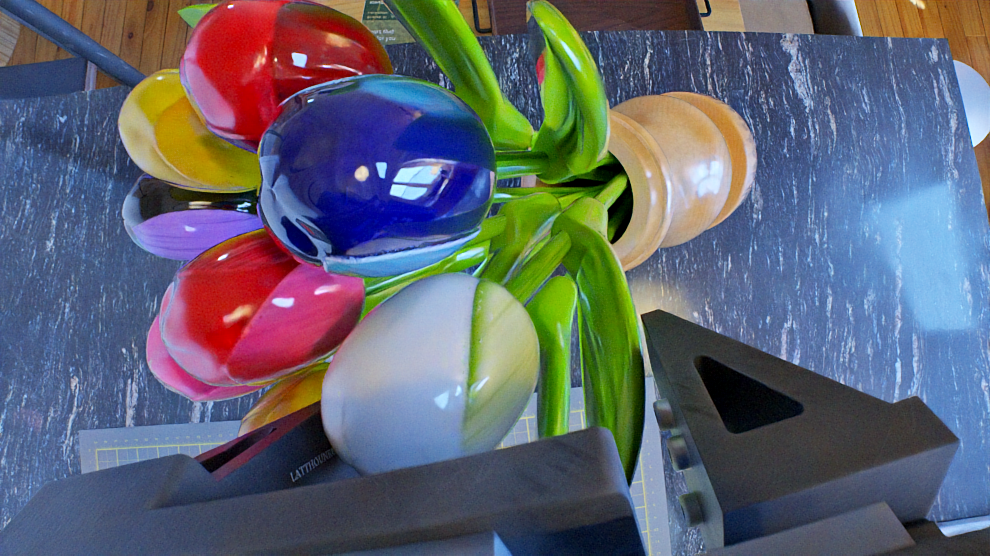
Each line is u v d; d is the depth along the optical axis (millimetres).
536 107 472
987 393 445
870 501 57
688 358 80
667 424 83
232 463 69
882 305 454
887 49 488
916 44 489
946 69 487
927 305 455
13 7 285
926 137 476
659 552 423
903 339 451
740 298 454
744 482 57
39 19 300
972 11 1505
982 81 1033
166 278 449
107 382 436
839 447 56
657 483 430
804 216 464
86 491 57
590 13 957
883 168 471
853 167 471
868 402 60
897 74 484
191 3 1470
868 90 481
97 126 467
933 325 452
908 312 454
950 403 443
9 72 1196
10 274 448
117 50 1449
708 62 481
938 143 476
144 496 53
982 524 417
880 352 449
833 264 458
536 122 471
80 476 60
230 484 63
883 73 484
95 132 466
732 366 75
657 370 90
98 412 433
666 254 457
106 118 468
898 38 490
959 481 434
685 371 77
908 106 480
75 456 427
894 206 466
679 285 454
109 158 463
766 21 1405
